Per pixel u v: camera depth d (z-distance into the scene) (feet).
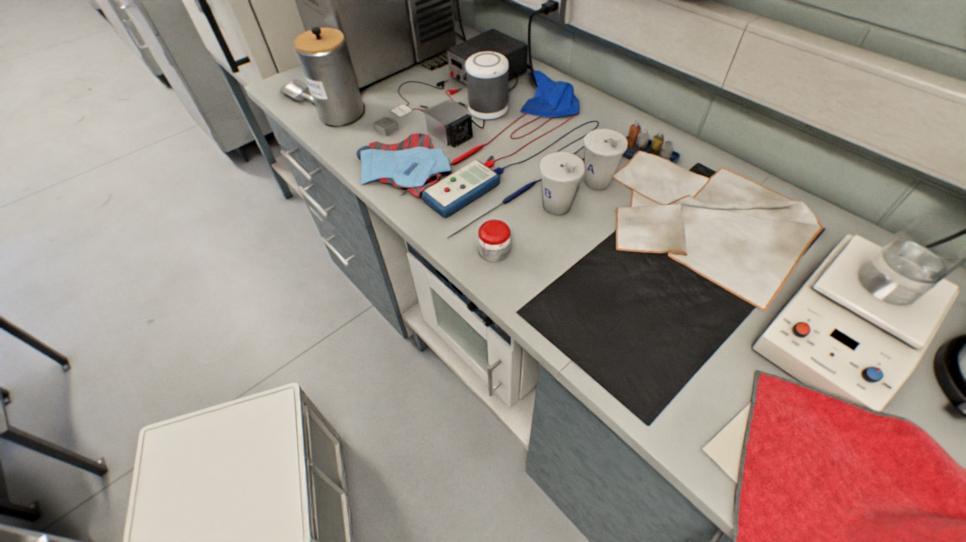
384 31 3.973
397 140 3.705
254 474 3.634
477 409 5.337
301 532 3.373
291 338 5.997
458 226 3.092
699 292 2.702
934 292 2.270
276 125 4.444
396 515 4.672
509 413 4.427
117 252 7.024
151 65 9.510
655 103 3.754
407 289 4.973
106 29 11.876
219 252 6.967
